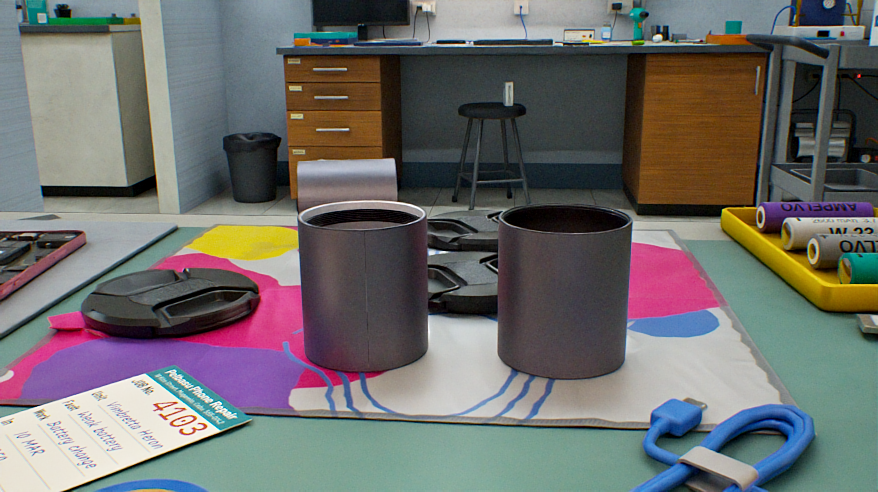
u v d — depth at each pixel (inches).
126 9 176.05
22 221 21.86
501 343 12.94
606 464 10.11
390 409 11.48
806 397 11.82
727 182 147.16
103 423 11.08
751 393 11.87
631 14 157.41
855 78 163.79
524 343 12.42
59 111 166.13
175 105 152.59
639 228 21.19
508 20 168.98
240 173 163.92
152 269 16.69
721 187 147.49
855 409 11.46
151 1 145.61
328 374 12.62
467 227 20.12
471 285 15.54
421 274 12.83
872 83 165.35
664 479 9.29
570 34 160.62
